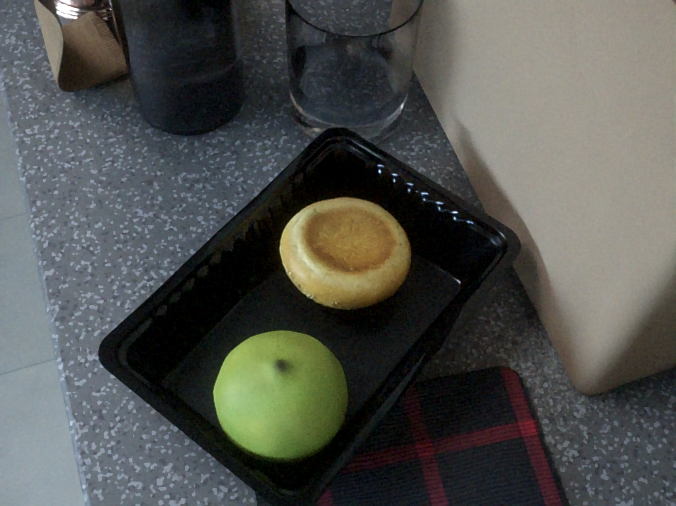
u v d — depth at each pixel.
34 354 1.495
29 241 1.607
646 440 0.495
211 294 0.507
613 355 0.459
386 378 0.504
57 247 0.548
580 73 0.409
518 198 0.514
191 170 0.580
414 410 0.496
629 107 0.377
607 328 0.448
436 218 0.527
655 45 0.348
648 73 0.357
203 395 0.497
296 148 0.592
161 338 0.489
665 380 0.514
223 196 0.571
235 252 0.510
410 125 0.605
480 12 0.495
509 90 0.486
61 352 0.512
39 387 1.465
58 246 0.548
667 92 0.349
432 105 0.608
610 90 0.388
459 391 0.503
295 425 0.422
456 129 0.580
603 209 0.422
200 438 0.437
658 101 0.356
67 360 0.510
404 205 0.538
